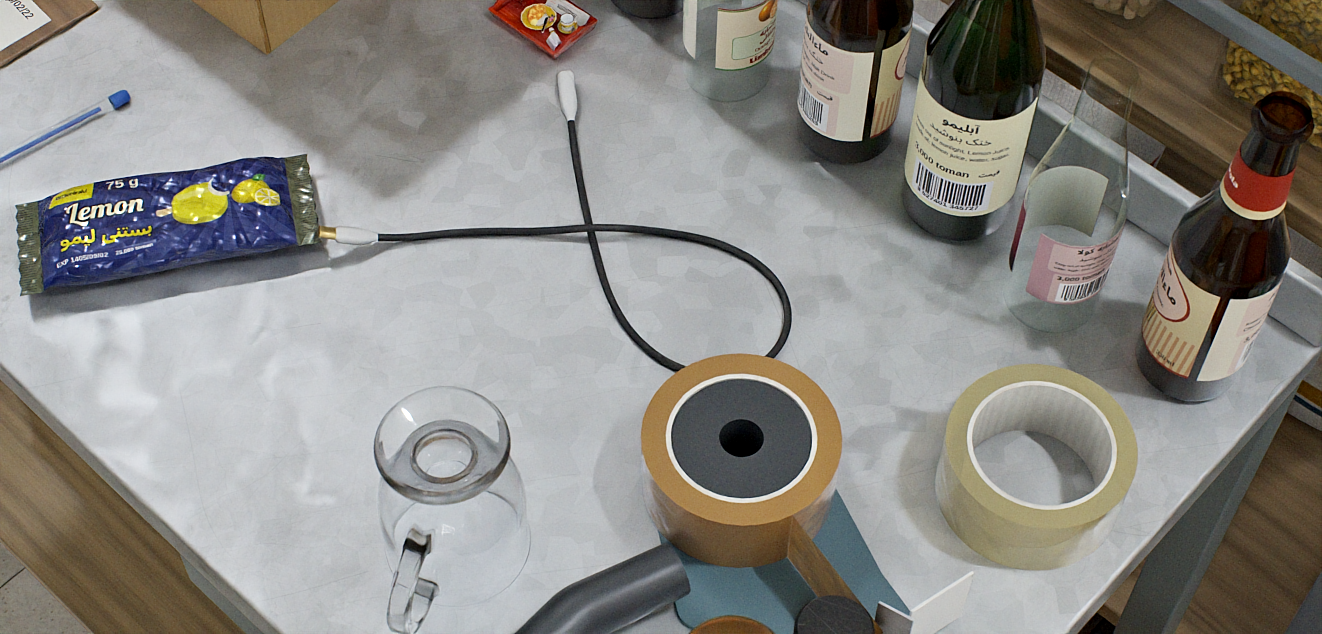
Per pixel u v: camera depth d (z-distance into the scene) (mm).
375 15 1315
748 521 1045
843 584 1029
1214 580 1676
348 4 1321
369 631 1063
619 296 1188
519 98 1275
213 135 1256
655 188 1235
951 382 1156
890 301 1188
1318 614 1459
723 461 1067
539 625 1021
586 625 1025
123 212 1184
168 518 1101
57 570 1739
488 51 1298
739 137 1258
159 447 1127
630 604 1033
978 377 1158
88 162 1243
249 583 1079
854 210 1226
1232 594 1668
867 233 1217
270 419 1138
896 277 1198
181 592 1728
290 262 1201
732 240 1213
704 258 1205
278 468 1120
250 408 1142
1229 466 1262
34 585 1941
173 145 1252
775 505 1051
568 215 1222
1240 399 1151
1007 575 1085
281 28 1291
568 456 1126
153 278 1193
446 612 1070
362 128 1260
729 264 1202
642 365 1161
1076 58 1272
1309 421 1745
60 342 1167
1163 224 1200
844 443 1132
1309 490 1726
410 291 1189
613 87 1281
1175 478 1121
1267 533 1702
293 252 1205
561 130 1261
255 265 1199
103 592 1727
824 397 1089
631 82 1284
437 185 1235
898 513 1107
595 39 1304
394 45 1300
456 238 1212
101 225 1179
